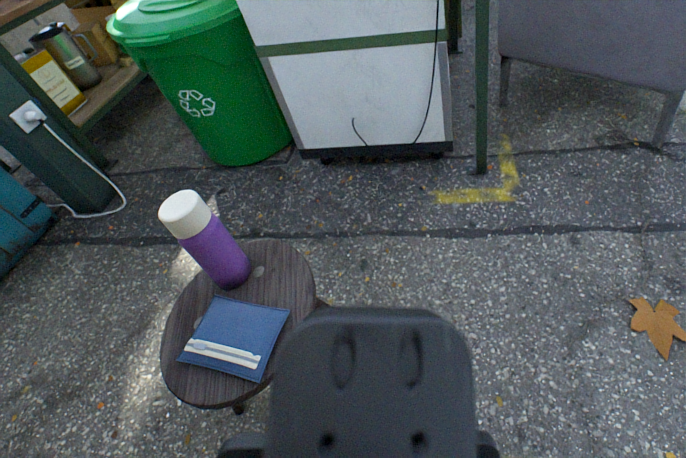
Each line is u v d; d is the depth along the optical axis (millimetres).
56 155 1405
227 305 699
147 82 2426
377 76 1267
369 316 90
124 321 1195
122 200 1619
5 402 1055
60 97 1703
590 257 1165
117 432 966
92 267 1370
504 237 1255
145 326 1174
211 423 956
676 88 1270
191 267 1318
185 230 628
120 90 1909
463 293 1129
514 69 2013
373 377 84
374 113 1372
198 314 723
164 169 1740
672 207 1263
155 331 1158
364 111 1368
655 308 1028
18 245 1406
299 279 753
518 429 872
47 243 1484
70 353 1138
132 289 1280
